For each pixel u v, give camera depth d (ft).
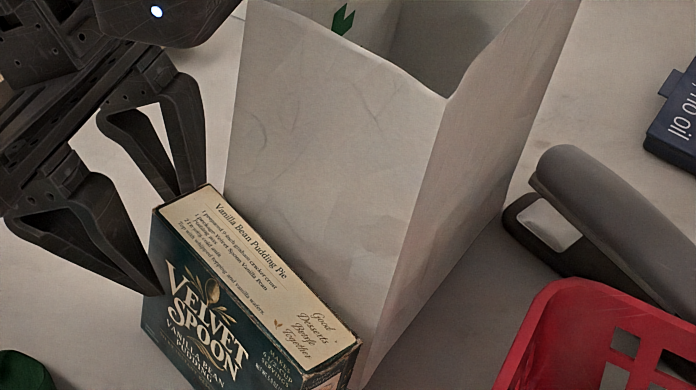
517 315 2.124
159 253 1.798
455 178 1.819
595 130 2.482
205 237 1.746
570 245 2.216
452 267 2.165
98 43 1.625
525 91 1.961
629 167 2.424
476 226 2.201
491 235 2.240
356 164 1.655
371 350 1.889
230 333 1.723
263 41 1.597
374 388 1.973
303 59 1.589
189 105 1.802
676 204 2.376
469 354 2.050
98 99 1.690
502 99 1.824
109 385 1.896
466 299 2.129
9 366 1.868
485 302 2.132
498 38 1.590
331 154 1.669
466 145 1.765
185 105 1.792
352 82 1.564
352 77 1.559
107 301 2.001
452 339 2.065
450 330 2.078
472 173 1.919
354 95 1.576
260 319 1.668
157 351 1.952
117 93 1.812
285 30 1.570
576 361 1.921
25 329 1.939
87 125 2.258
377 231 1.705
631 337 2.133
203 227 1.759
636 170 2.422
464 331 2.081
